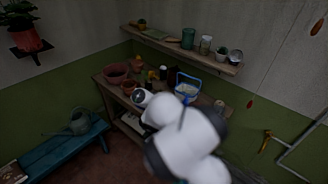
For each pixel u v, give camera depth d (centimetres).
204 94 141.8
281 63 94.7
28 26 100.3
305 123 102.3
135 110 127.2
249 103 111.3
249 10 92.1
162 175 35.1
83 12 126.3
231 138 151.4
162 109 41.8
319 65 83.9
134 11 152.6
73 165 177.2
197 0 108.7
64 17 118.0
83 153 187.7
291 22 82.8
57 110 146.6
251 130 132.1
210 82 135.3
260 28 92.9
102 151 190.3
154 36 129.9
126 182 166.4
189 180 37.7
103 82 149.4
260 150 114.5
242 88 118.9
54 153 141.1
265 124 121.1
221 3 99.9
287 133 113.3
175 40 125.6
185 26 124.6
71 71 140.2
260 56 100.2
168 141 35.8
